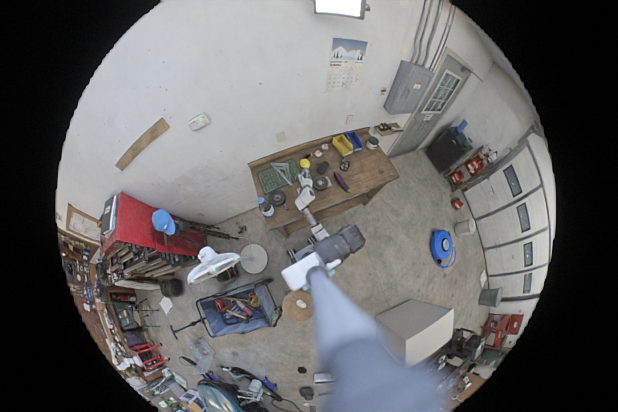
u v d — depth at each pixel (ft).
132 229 2.224
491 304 3.029
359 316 0.339
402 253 6.172
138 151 1.756
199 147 2.820
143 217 2.775
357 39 1.631
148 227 2.898
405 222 6.647
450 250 5.534
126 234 1.958
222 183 4.409
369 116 4.074
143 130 1.552
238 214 6.947
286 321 5.372
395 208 6.893
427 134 6.499
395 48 1.791
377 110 3.886
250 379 3.834
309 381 4.136
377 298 5.575
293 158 4.368
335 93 2.954
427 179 7.430
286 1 0.736
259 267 6.057
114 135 1.027
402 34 1.353
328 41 1.654
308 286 1.730
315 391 3.825
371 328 0.259
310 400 3.511
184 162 2.921
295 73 2.206
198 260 5.207
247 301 4.823
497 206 4.192
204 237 5.992
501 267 3.612
